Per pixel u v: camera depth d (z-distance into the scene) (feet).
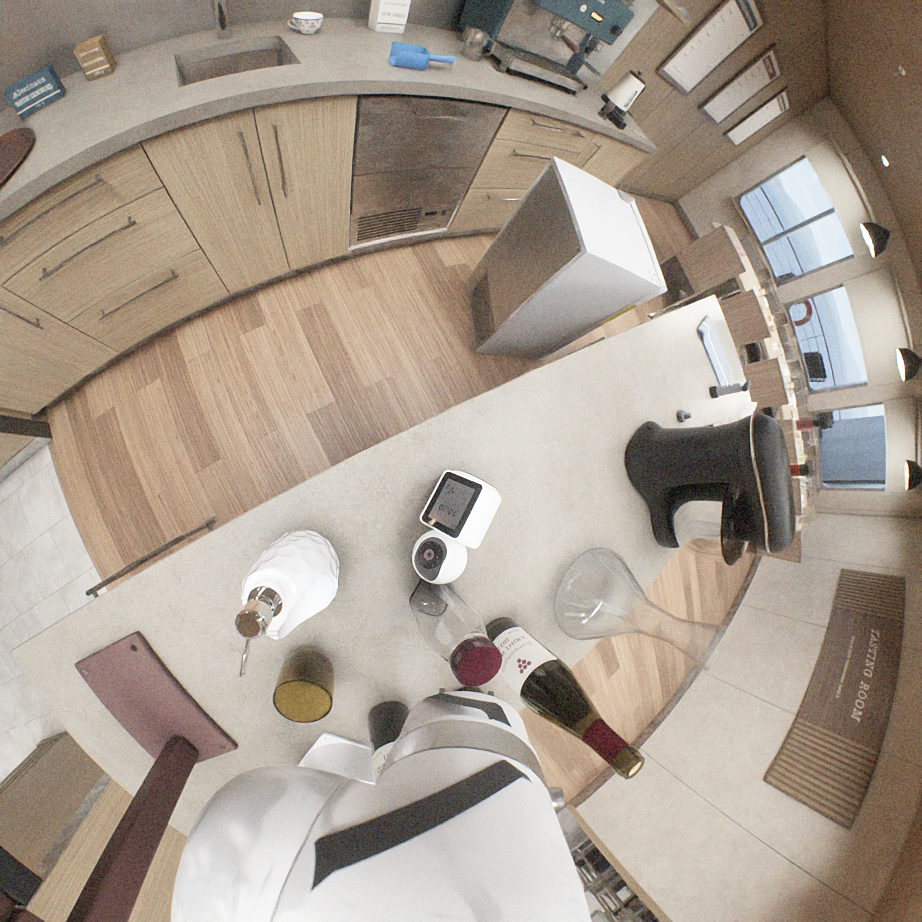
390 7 1.138
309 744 1.051
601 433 1.738
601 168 3.559
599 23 1.177
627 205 2.579
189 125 1.036
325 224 2.993
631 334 1.941
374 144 2.118
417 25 1.582
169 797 0.498
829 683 3.354
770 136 3.893
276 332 3.801
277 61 1.313
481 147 2.630
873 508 5.638
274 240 2.798
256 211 2.246
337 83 1.278
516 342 4.392
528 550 1.511
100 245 1.359
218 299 3.152
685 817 3.184
